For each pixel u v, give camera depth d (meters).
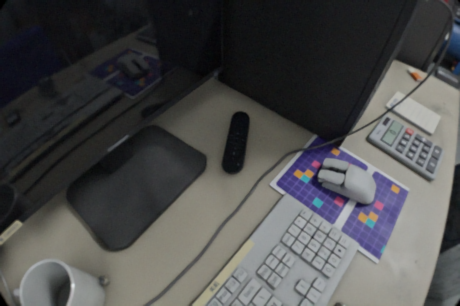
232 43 0.526
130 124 0.362
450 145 0.531
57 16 0.204
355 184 0.414
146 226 0.385
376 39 0.328
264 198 0.436
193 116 0.568
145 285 0.339
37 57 0.208
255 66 0.524
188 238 0.387
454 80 2.095
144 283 0.341
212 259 0.367
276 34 0.439
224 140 0.523
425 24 0.691
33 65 0.209
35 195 0.278
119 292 0.330
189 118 0.564
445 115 0.603
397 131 0.532
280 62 0.473
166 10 0.309
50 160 0.275
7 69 0.189
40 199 0.287
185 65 0.398
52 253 0.358
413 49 0.768
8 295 0.302
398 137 0.523
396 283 0.342
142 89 0.347
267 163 0.486
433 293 0.878
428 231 0.395
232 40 0.521
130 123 0.361
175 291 0.336
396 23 0.297
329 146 0.514
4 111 0.204
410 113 0.586
